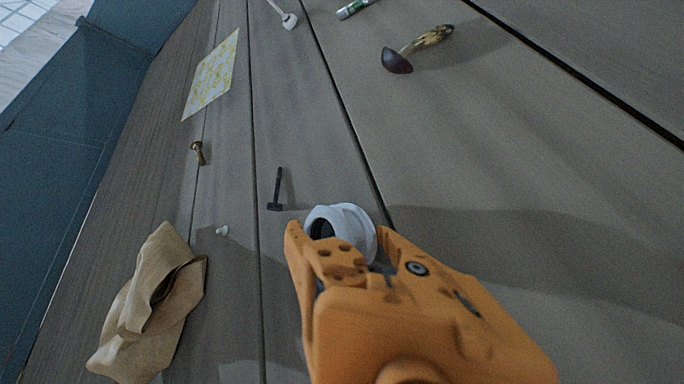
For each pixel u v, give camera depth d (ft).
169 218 1.217
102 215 2.069
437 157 0.512
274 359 0.560
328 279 0.243
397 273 0.249
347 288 0.219
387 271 0.277
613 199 0.339
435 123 0.545
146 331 0.685
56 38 23.395
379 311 0.202
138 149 2.216
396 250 0.379
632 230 0.318
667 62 0.361
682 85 0.343
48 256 2.055
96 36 3.536
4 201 2.020
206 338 0.720
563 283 0.336
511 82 0.481
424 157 0.530
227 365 0.634
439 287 0.222
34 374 1.532
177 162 1.463
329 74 0.892
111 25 3.594
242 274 0.734
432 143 0.531
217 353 0.671
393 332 0.198
